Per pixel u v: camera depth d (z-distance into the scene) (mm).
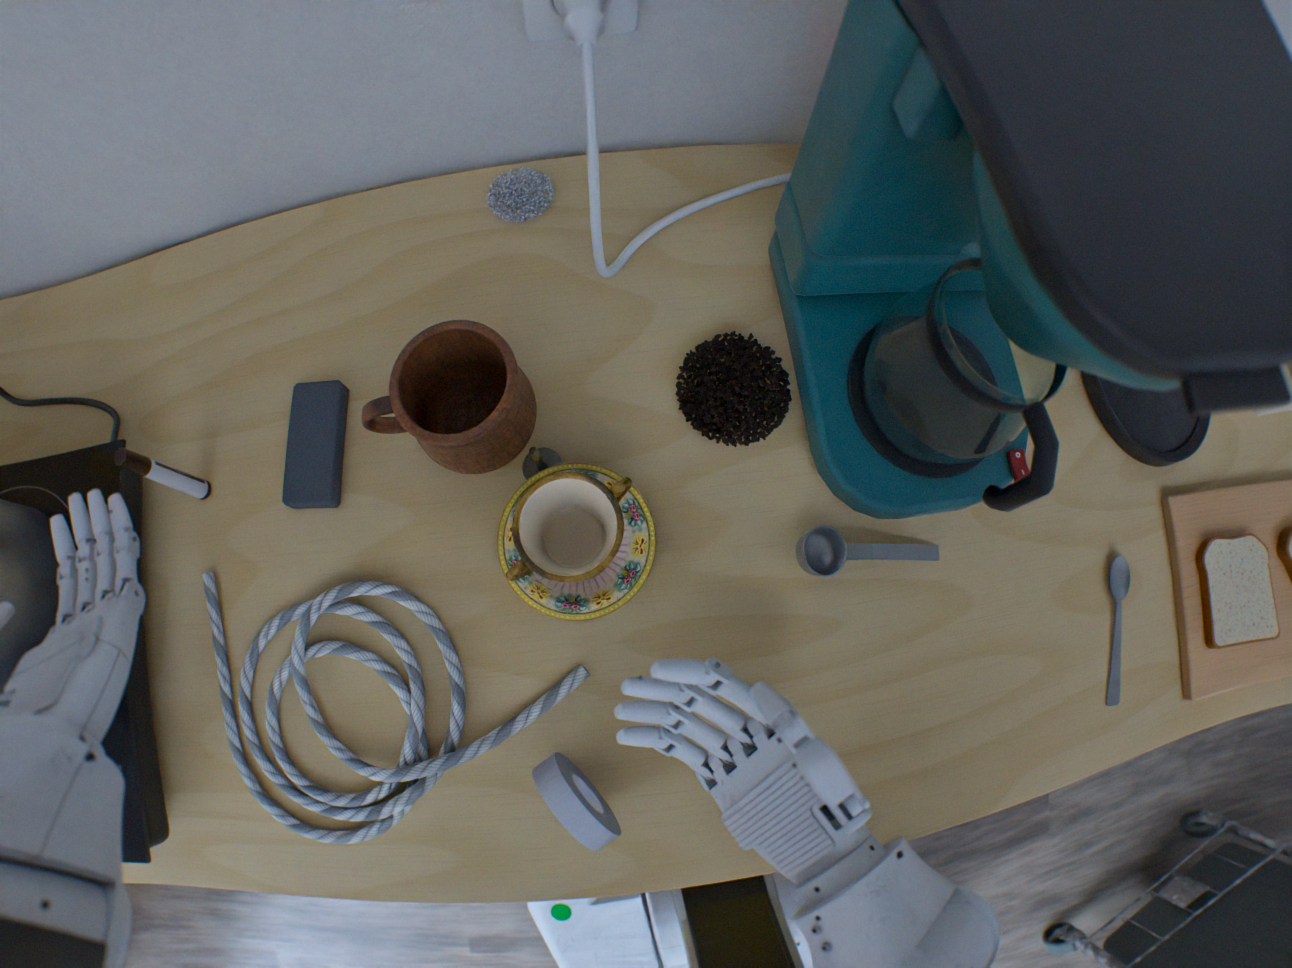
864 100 291
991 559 495
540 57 460
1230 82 207
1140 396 511
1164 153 197
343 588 467
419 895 436
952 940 273
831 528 476
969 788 457
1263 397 185
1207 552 471
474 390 502
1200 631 467
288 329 526
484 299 532
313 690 467
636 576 471
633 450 508
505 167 559
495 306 530
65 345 524
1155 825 1170
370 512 495
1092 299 181
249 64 388
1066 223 186
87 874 199
